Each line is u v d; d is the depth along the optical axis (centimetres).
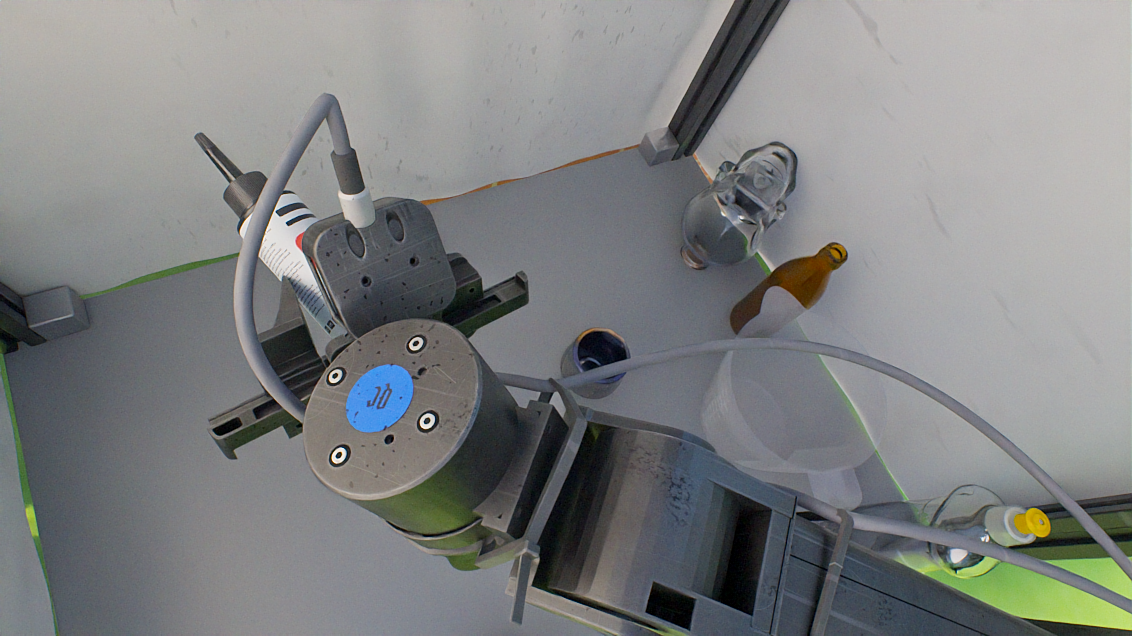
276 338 28.6
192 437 63.6
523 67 65.6
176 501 61.1
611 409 74.1
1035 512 48.4
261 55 50.4
